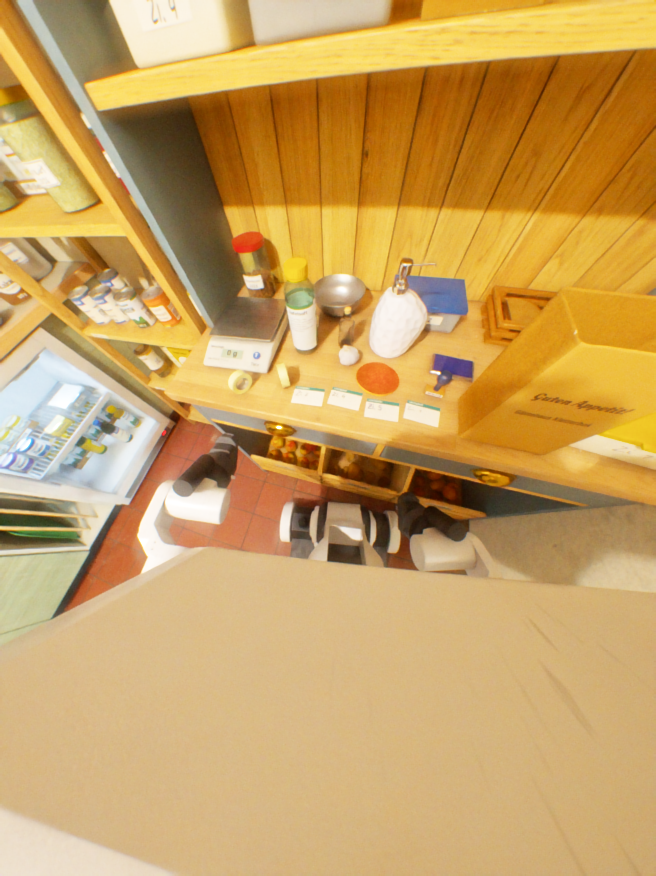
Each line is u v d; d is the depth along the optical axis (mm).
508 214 427
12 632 866
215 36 249
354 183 450
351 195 469
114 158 329
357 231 526
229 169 481
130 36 266
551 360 238
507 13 175
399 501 577
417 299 415
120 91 269
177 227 447
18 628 886
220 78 242
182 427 1525
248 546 1161
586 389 250
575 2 187
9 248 717
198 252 513
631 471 370
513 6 203
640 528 427
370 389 485
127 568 1160
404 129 370
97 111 290
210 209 515
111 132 310
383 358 528
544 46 180
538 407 297
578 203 386
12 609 854
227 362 538
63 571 1011
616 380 229
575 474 377
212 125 425
